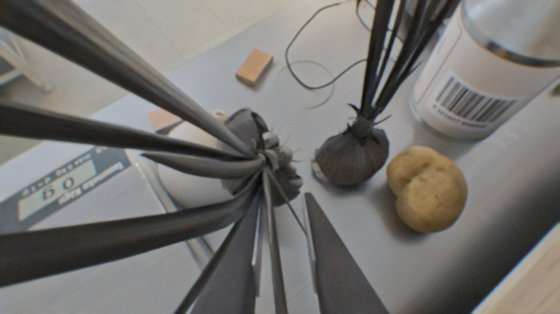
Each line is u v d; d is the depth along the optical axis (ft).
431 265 0.962
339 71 1.305
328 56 1.343
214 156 0.343
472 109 0.961
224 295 0.279
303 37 1.396
